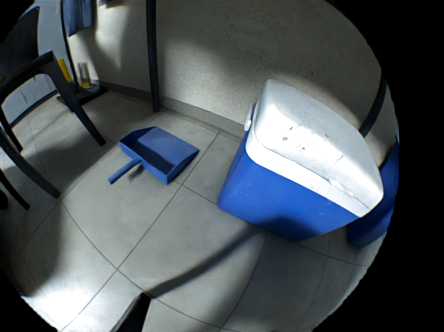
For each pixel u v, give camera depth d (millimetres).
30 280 132
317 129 143
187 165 510
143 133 597
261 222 337
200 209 403
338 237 288
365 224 183
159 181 460
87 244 299
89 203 383
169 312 207
